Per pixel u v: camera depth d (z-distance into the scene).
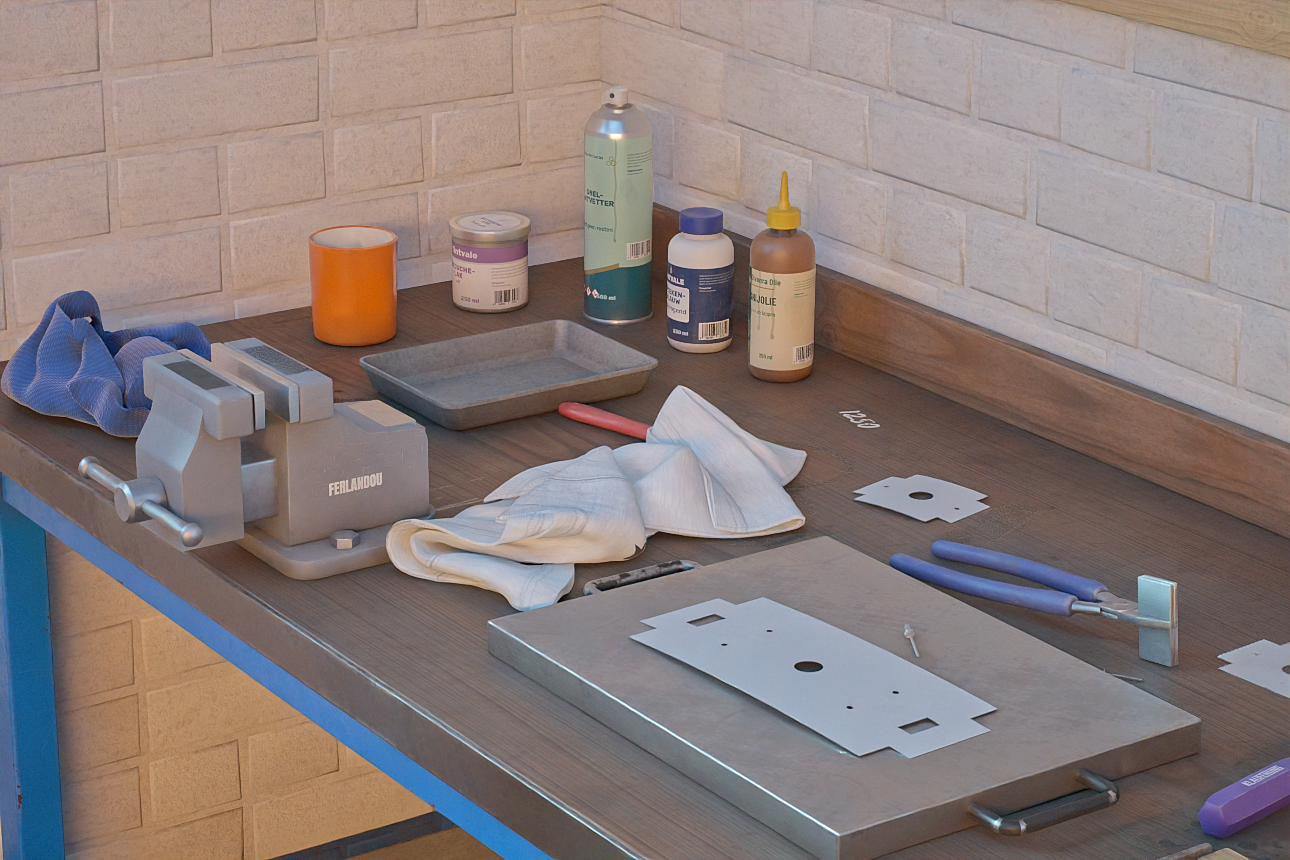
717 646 2.107
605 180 2.862
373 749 2.219
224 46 2.869
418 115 3.013
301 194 2.958
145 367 2.311
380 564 2.326
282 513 2.314
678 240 2.803
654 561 2.335
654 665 2.087
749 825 1.916
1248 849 1.889
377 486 2.343
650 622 2.155
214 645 2.416
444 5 2.991
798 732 1.987
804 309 2.724
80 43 2.783
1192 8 2.373
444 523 2.308
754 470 2.466
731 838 1.899
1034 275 2.620
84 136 2.811
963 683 2.062
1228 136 2.399
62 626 2.941
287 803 3.146
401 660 2.155
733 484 2.458
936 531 2.399
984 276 2.674
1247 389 2.435
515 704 2.086
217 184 2.904
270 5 2.883
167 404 2.283
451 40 3.008
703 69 2.968
